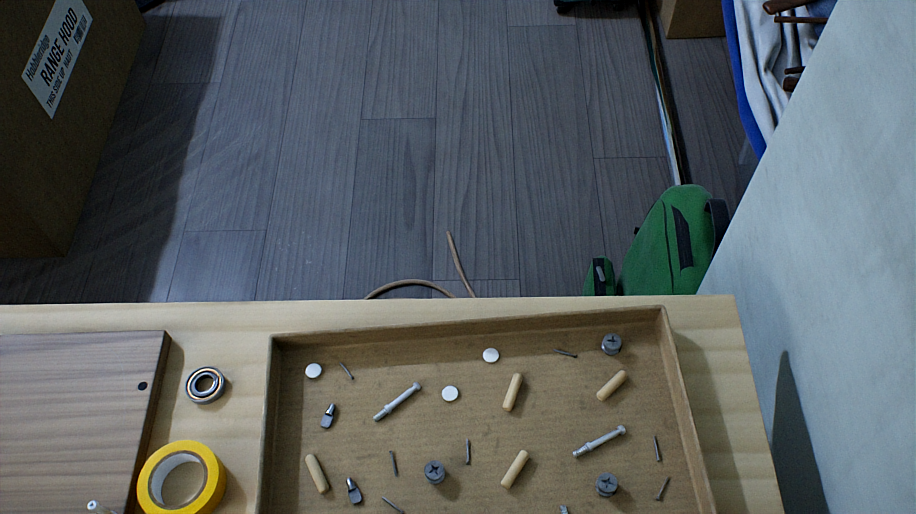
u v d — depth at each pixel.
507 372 0.590
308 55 1.878
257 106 1.785
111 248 1.570
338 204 1.616
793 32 1.369
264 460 0.536
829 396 0.565
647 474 0.543
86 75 1.652
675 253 1.078
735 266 0.768
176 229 1.592
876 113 0.492
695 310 0.619
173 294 1.504
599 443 0.552
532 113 1.746
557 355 0.597
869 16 0.499
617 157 1.666
